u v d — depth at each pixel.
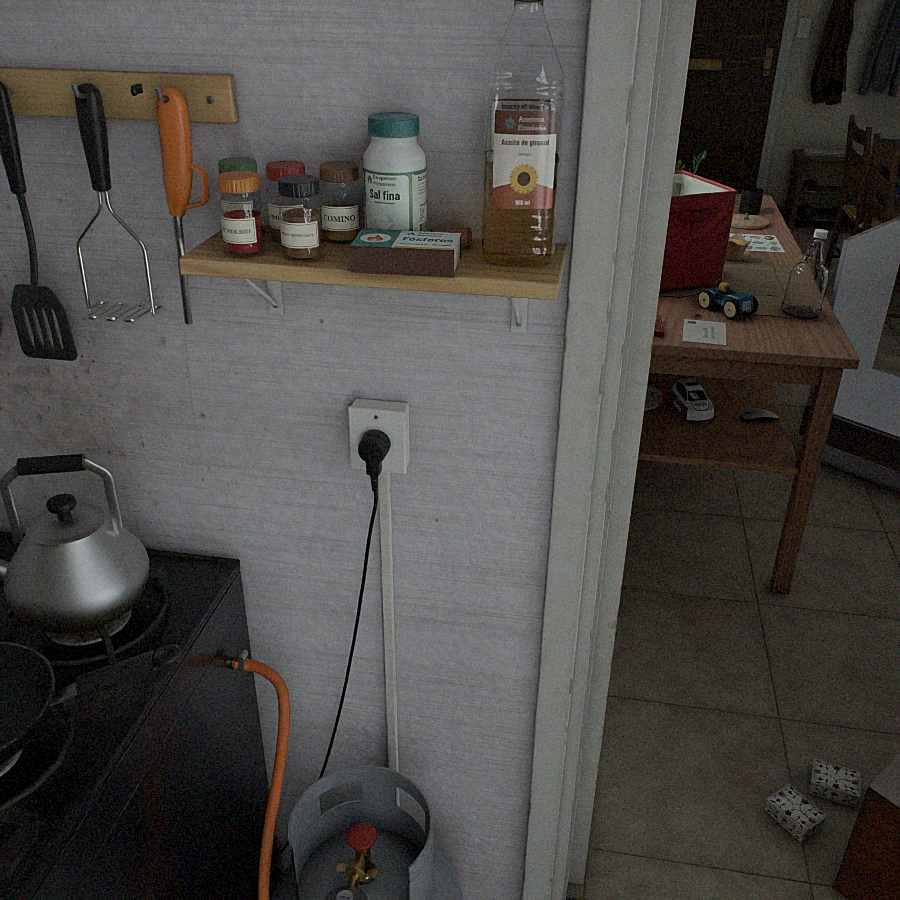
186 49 0.979
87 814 0.937
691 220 2.544
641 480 3.179
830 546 2.839
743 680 2.318
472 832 1.519
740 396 2.818
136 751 1.033
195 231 1.080
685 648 2.422
